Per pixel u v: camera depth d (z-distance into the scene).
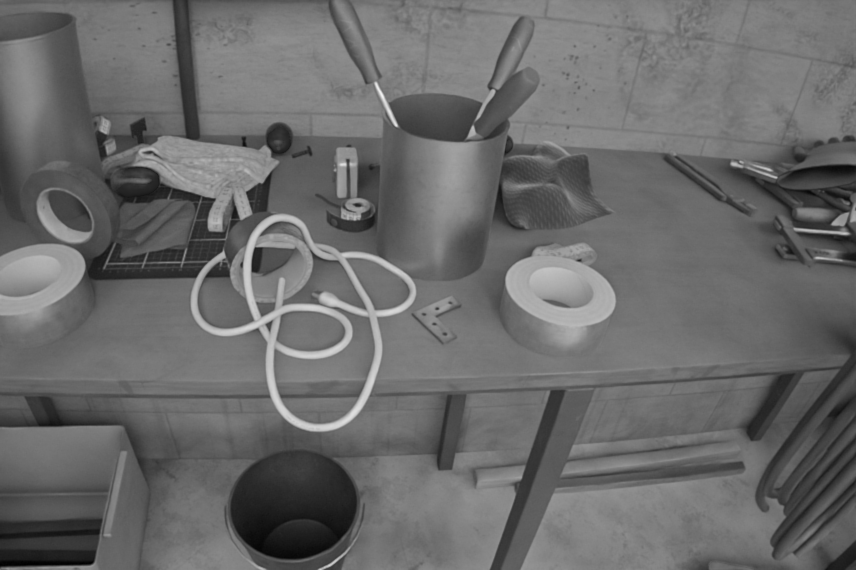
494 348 0.671
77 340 0.602
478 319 0.708
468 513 1.545
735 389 1.735
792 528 0.673
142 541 1.342
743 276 0.849
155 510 1.428
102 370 0.574
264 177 0.908
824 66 1.118
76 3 0.861
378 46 0.992
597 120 1.134
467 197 0.696
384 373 0.622
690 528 1.556
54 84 0.682
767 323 0.762
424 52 1.010
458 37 1.002
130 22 0.897
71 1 0.858
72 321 0.607
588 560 1.460
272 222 0.644
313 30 0.959
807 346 0.730
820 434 1.877
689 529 1.553
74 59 0.705
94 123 0.921
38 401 1.288
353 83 1.025
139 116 0.996
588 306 0.668
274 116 1.039
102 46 0.911
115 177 0.802
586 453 1.746
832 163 0.946
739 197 1.033
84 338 0.605
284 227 0.658
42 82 0.668
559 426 0.757
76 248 0.702
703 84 1.114
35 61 0.649
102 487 1.423
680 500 1.631
